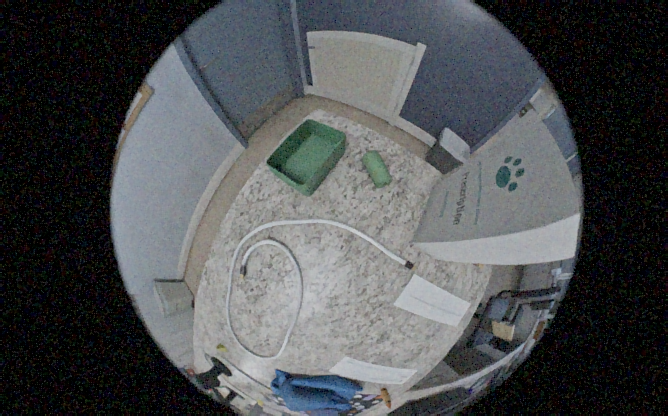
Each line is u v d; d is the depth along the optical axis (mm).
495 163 85
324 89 1214
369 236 213
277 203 226
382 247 206
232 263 183
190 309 520
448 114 803
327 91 1226
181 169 528
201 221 902
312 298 185
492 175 87
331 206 228
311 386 96
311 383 98
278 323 164
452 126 870
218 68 355
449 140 940
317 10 297
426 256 210
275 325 162
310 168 242
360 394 95
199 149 636
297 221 212
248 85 738
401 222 225
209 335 111
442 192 194
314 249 208
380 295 190
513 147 57
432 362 127
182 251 683
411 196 239
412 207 233
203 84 324
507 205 59
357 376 125
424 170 257
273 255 201
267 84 907
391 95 925
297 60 873
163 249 411
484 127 631
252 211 219
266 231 211
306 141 258
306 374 123
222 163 954
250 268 191
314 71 1010
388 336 165
